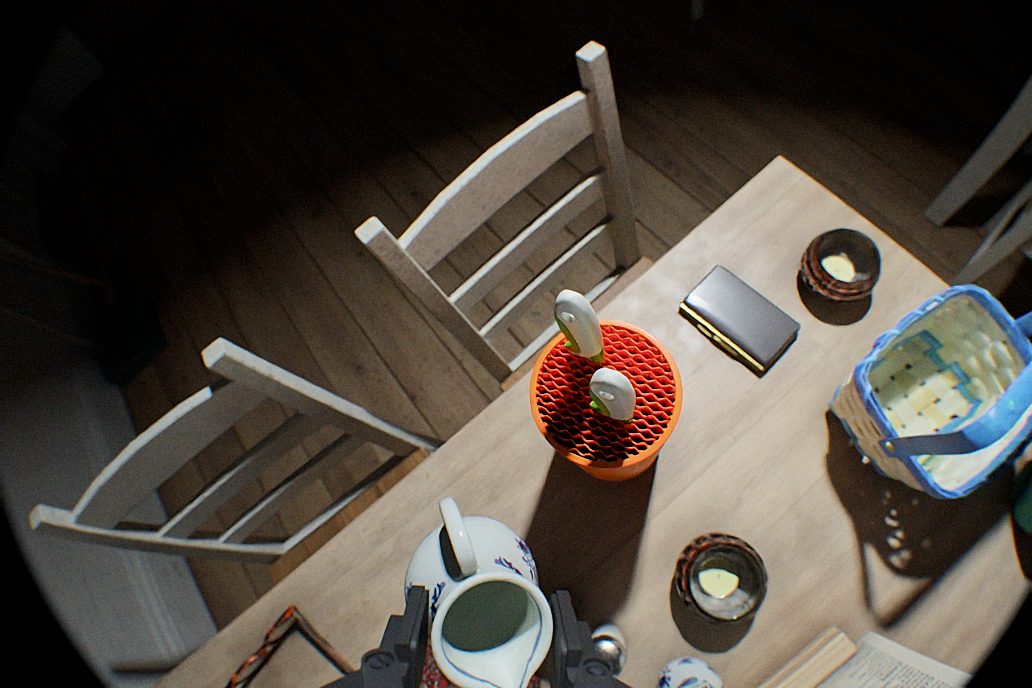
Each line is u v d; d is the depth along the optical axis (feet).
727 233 2.007
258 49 7.165
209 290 5.606
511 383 2.964
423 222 1.864
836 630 1.404
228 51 7.338
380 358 4.879
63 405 4.445
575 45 5.881
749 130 5.012
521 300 2.647
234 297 5.489
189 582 4.326
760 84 5.196
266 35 7.262
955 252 4.170
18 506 3.162
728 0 5.732
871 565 1.501
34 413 3.998
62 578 3.147
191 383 5.195
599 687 0.477
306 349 5.062
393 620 0.591
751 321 1.800
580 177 5.179
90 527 1.800
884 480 1.583
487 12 6.402
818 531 1.572
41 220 5.966
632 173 5.079
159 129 6.983
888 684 1.083
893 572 1.478
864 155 4.676
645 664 1.530
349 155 5.916
